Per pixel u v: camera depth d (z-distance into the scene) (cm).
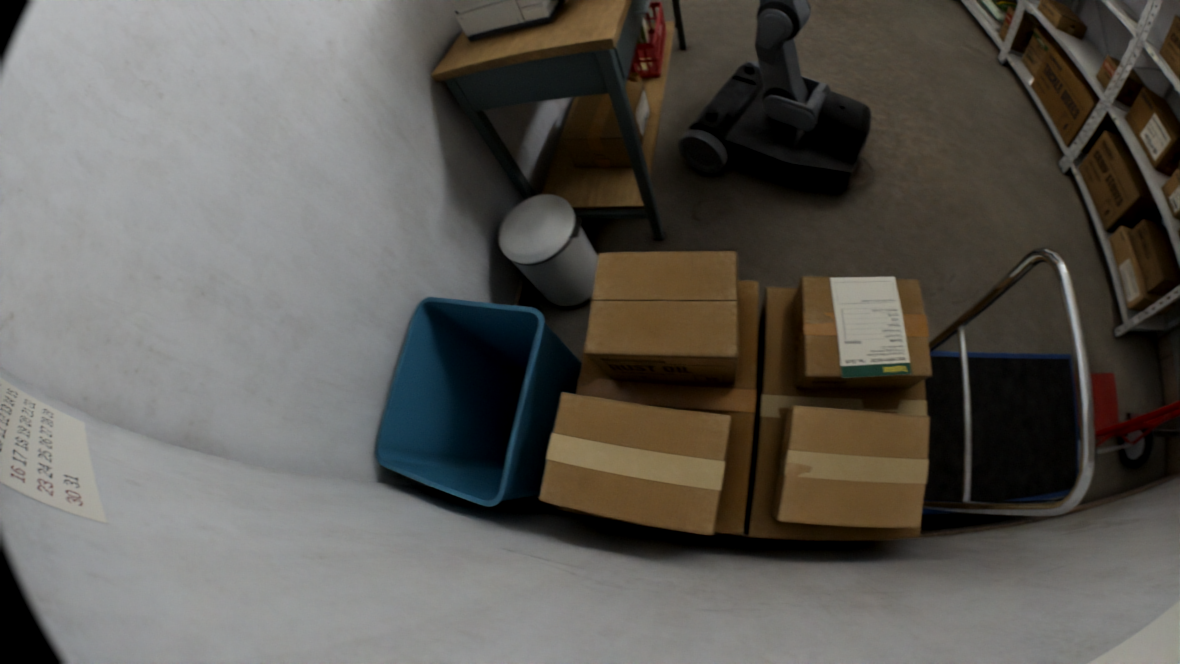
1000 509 45.5
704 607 41.4
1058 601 20.6
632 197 140.9
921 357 68.5
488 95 95.8
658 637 31.3
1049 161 129.6
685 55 199.0
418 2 77.3
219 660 7.6
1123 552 22.6
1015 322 110.2
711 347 67.3
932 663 19.4
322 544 32.3
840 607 39.3
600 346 71.4
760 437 81.1
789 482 67.4
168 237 34.0
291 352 59.8
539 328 82.9
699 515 59.9
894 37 181.0
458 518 69.8
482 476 99.8
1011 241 121.7
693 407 83.7
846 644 27.6
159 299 33.2
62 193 13.2
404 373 87.8
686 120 177.1
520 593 38.1
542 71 87.5
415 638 21.4
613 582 48.9
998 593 31.0
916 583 44.9
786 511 65.4
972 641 20.8
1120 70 63.7
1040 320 107.1
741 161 151.3
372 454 79.5
